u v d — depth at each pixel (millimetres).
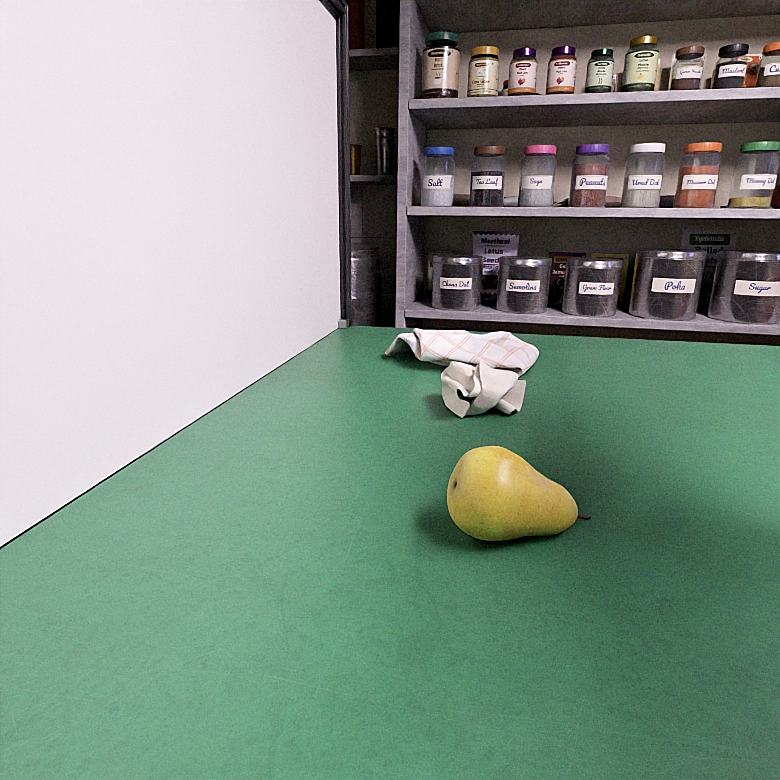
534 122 1677
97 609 316
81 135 420
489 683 268
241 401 679
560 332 1933
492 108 1477
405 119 1512
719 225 1733
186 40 547
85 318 437
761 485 476
